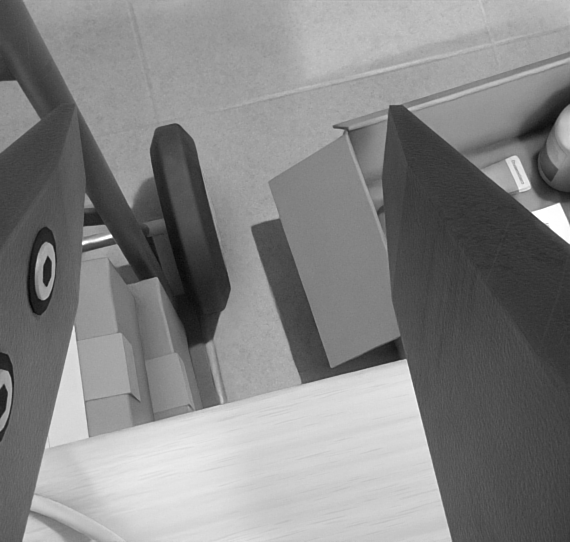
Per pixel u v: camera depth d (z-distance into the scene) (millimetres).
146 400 955
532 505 88
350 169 1107
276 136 1295
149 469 465
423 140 116
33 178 105
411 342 117
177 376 994
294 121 1300
